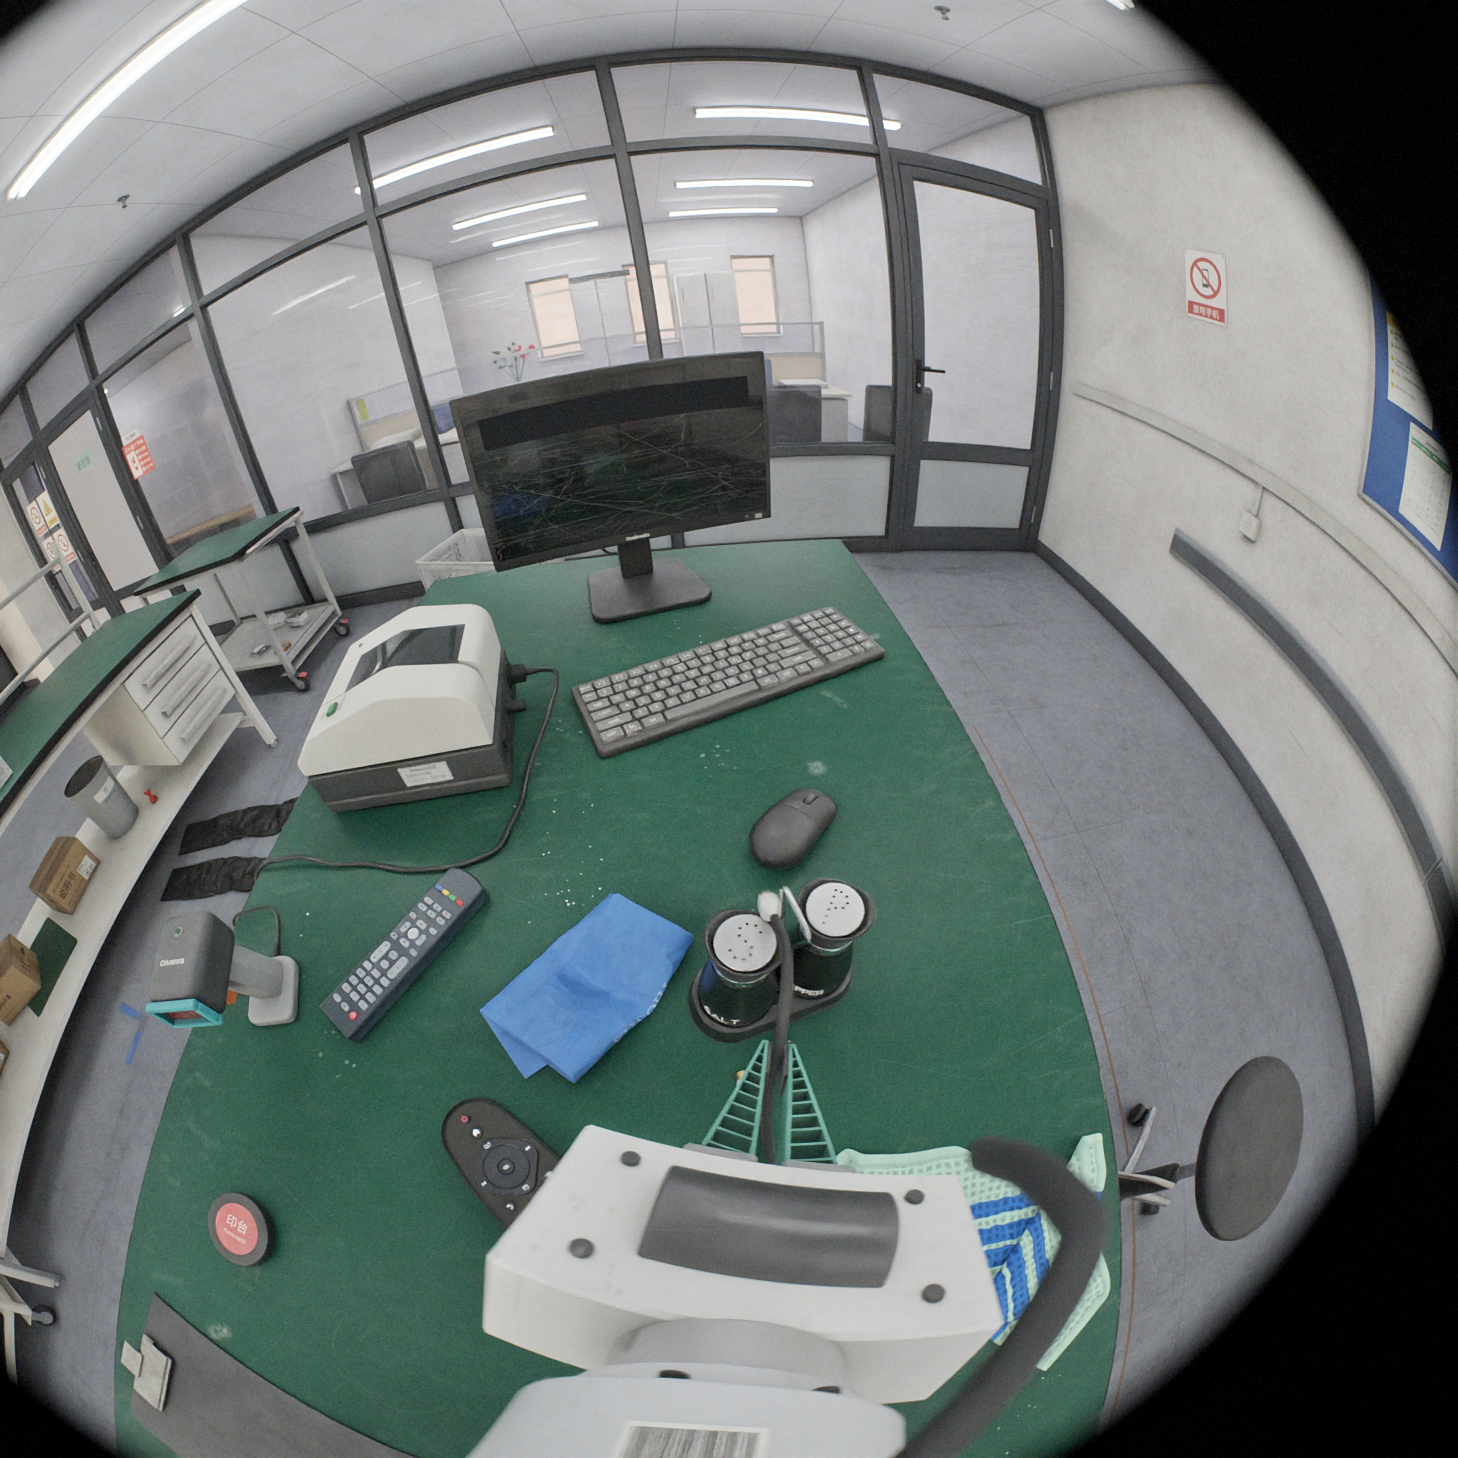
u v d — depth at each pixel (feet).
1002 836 1.447
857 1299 0.181
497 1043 1.291
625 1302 0.206
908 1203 0.277
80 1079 2.999
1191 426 3.177
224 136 2.983
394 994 1.392
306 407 10.061
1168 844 3.183
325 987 1.471
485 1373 0.530
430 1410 0.412
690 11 2.389
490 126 5.548
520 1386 0.500
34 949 3.570
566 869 1.728
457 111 4.702
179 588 10.145
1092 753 4.322
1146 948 2.615
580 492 2.653
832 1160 0.405
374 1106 1.154
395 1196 0.941
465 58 3.163
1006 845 1.418
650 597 2.945
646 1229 0.268
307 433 10.210
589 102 5.112
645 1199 0.325
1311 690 1.927
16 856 5.927
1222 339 1.988
